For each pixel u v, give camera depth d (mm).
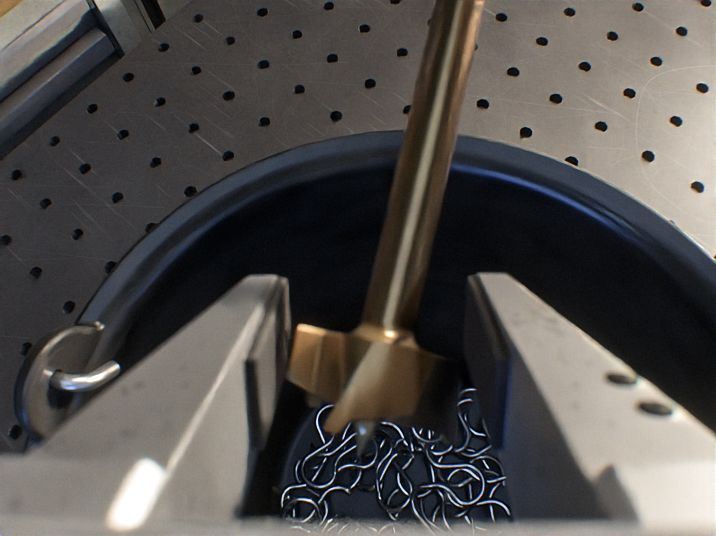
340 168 289
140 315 275
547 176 278
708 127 578
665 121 583
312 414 493
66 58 785
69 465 51
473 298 107
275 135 605
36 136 625
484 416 97
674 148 571
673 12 632
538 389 71
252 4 673
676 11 632
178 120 620
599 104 595
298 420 489
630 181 561
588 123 588
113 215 583
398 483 458
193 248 281
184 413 67
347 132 601
